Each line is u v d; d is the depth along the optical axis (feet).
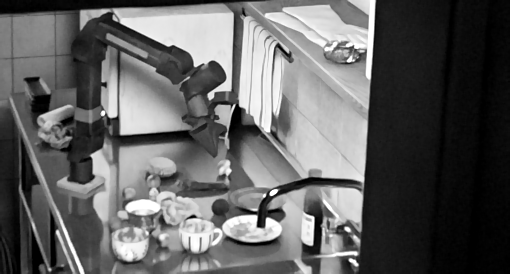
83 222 10.702
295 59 11.292
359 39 8.998
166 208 10.840
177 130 12.573
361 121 9.947
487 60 3.115
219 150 12.293
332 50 8.561
